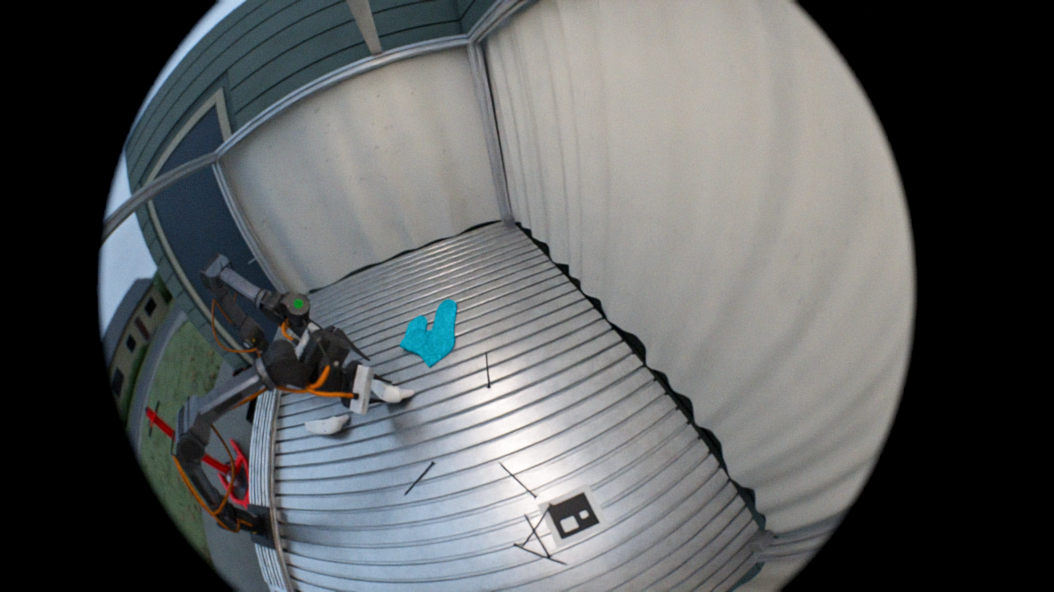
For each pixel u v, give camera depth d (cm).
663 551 20.0
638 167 35.3
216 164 41.1
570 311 66.0
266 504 24.8
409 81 64.9
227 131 54.5
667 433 37.5
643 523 25.8
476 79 68.3
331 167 72.2
